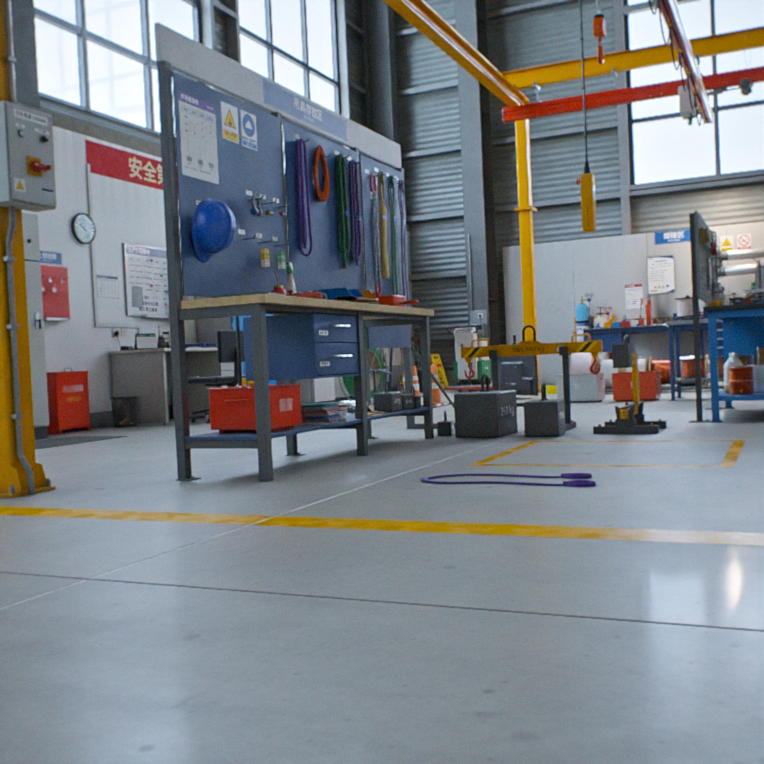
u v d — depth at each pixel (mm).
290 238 5205
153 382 8788
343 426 5042
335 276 5709
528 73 11742
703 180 14047
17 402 3985
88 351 8759
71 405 8215
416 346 16359
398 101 16335
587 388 9323
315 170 5457
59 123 8495
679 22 7900
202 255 4394
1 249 3965
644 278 14449
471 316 15085
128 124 10386
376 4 15998
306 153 5316
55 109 9373
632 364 6018
